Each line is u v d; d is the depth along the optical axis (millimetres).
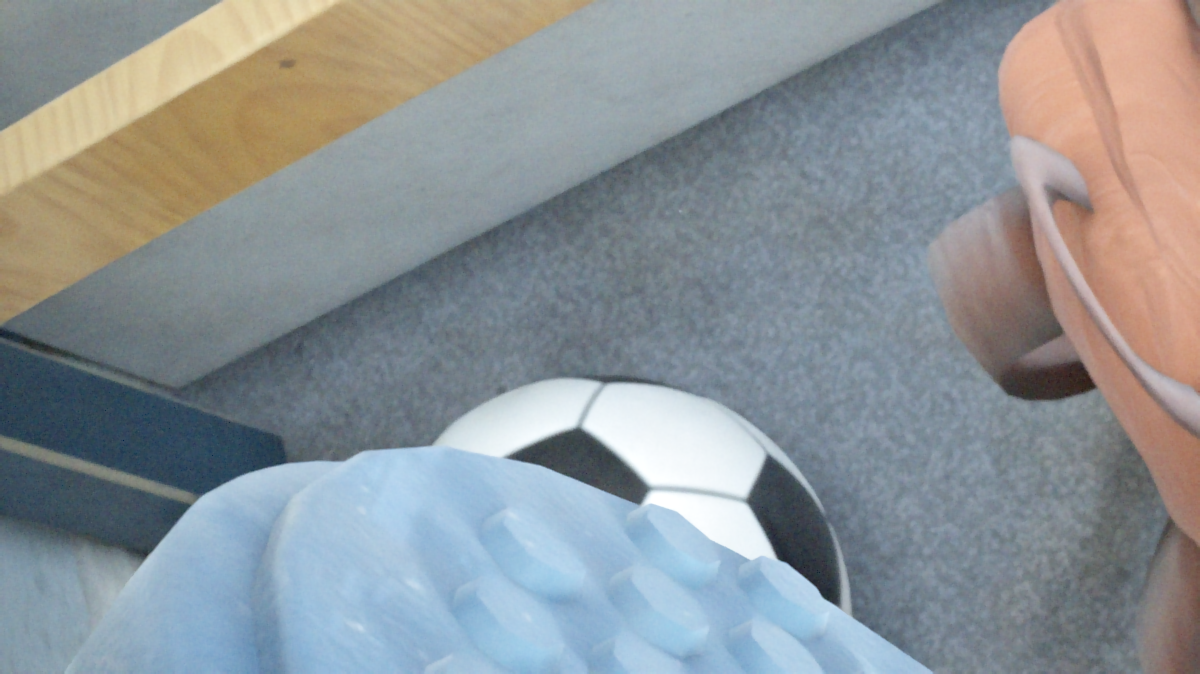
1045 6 1285
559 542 70
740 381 1317
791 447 1297
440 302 1407
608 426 1136
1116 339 732
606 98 1308
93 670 61
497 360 1384
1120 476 1217
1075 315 819
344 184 1312
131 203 1081
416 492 69
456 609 65
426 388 1400
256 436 1408
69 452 1246
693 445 1137
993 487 1245
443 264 1412
